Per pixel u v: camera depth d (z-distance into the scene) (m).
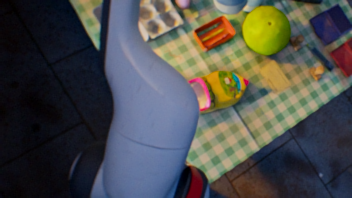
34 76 1.644
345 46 1.300
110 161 0.474
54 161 1.593
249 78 1.174
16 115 1.590
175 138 0.472
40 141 1.595
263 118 1.158
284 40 1.127
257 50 1.138
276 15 1.100
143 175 0.469
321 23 1.296
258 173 1.839
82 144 1.639
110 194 0.484
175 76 0.483
